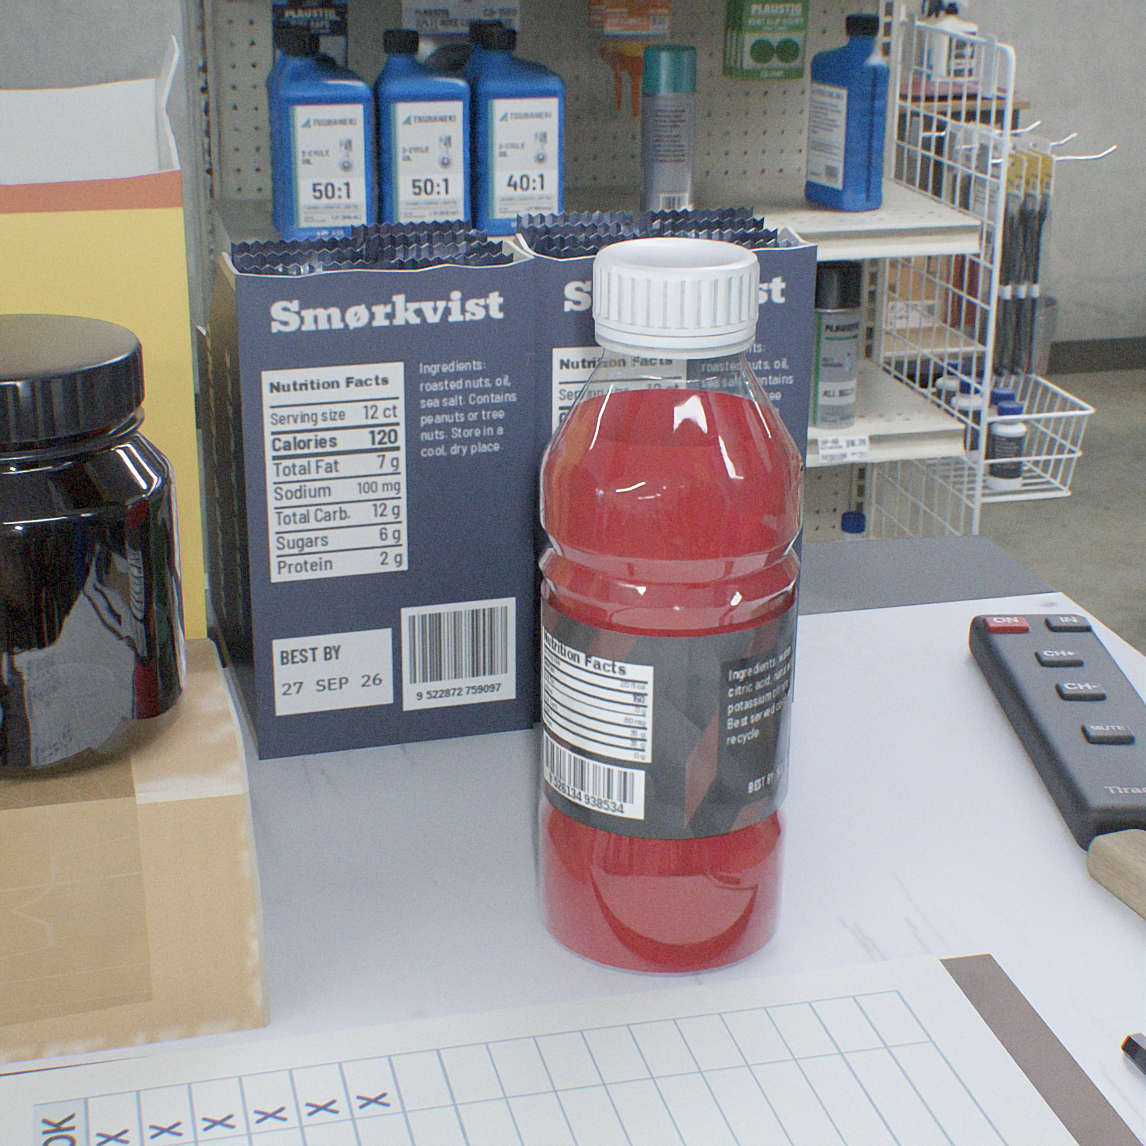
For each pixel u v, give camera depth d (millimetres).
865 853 662
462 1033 554
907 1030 558
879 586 883
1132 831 649
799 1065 542
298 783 705
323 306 671
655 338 540
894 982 579
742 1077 536
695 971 595
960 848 665
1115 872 633
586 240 721
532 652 736
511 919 622
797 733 745
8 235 585
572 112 2670
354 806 690
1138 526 4929
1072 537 4853
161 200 591
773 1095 529
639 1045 549
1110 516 4995
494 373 695
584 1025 558
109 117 760
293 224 2329
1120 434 5631
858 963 600
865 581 888
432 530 709
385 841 667
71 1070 538
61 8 5171
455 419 697
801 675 794
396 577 712
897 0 2717
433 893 636
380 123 2327
